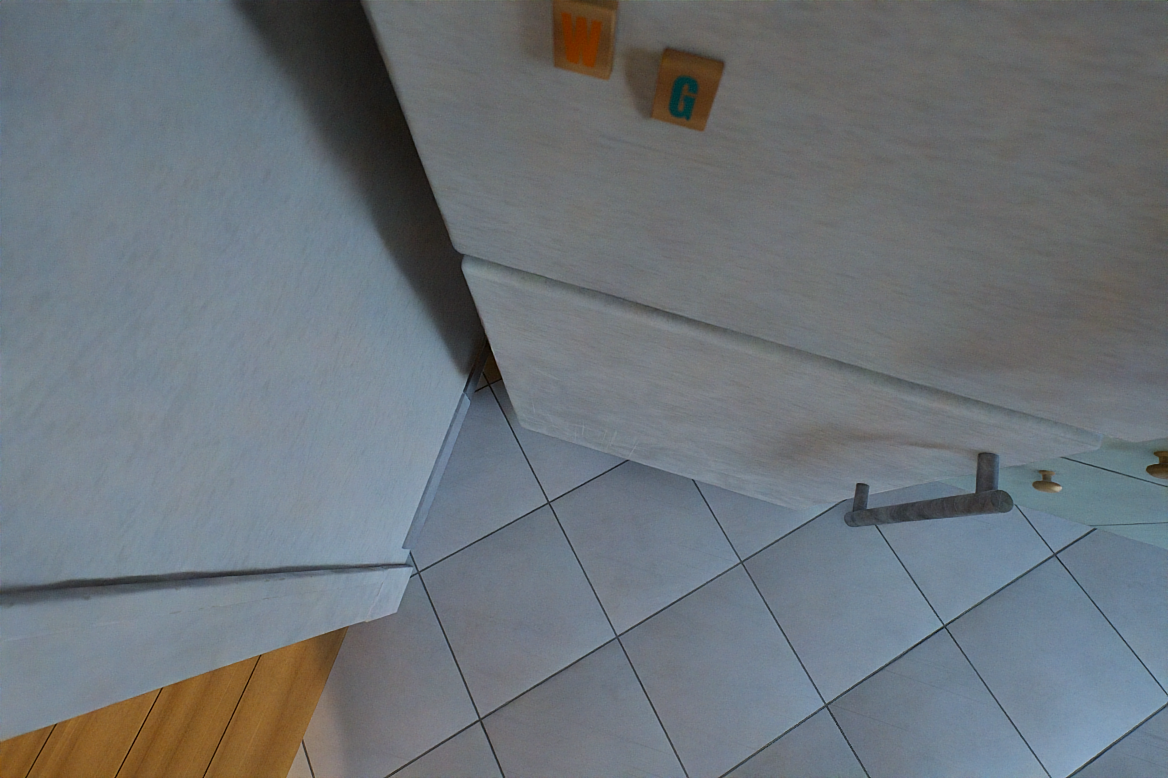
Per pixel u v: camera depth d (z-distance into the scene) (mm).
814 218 303
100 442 353
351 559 812
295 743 986
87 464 350
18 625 318
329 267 540
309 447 602
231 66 367
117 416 359
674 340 507
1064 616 1098
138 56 309
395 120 580
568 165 323
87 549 369
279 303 482
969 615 1092
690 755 1000
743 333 485
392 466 866
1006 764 1015
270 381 502
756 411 619
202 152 364
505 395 1203
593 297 492
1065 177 237
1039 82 205
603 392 724
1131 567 1133
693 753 1001
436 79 290
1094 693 1057
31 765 968
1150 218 245
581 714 1014
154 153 332
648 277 416
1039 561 1130
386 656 1034
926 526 1144
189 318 392
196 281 388
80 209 302
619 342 550
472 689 1021
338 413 644
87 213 306
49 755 973
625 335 530
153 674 445
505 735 999
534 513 1126
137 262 341
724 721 1019
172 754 977
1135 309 299
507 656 1040
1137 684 1065
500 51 261
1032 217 261
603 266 420
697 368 553
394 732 996
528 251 433
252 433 498
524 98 284
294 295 499
